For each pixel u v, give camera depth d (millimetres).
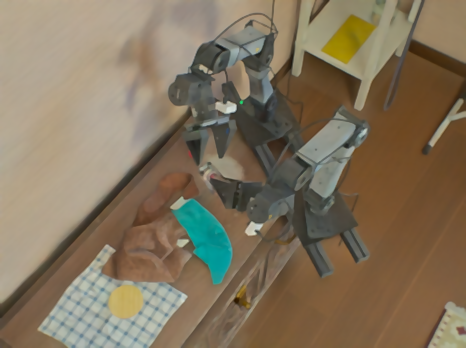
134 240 1830
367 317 2350
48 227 1845
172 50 1914
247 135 2049
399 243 2502
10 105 1426
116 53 1668
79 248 1893
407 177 2655
